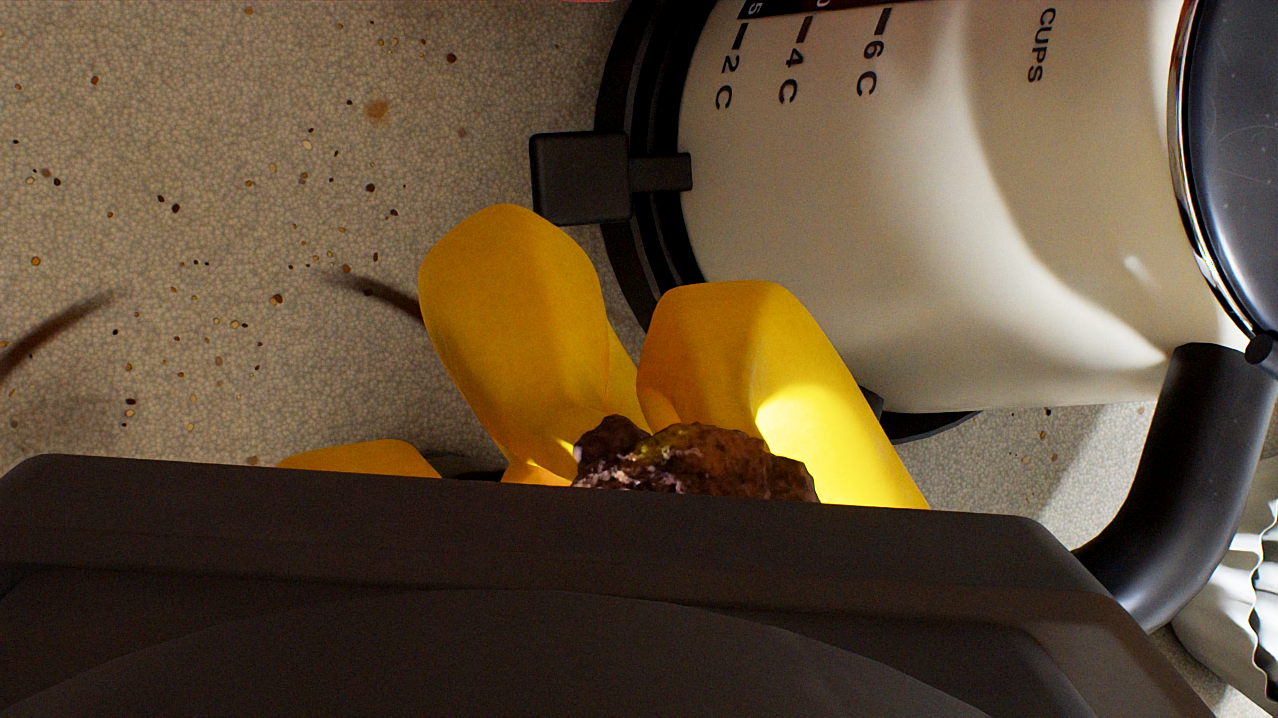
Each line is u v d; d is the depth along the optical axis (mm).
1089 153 376
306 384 495
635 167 492
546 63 522
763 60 475
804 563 140
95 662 115
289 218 490
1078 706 121
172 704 68
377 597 77
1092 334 404
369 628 73
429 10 505
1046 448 615
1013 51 395
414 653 69
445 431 514
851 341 478
